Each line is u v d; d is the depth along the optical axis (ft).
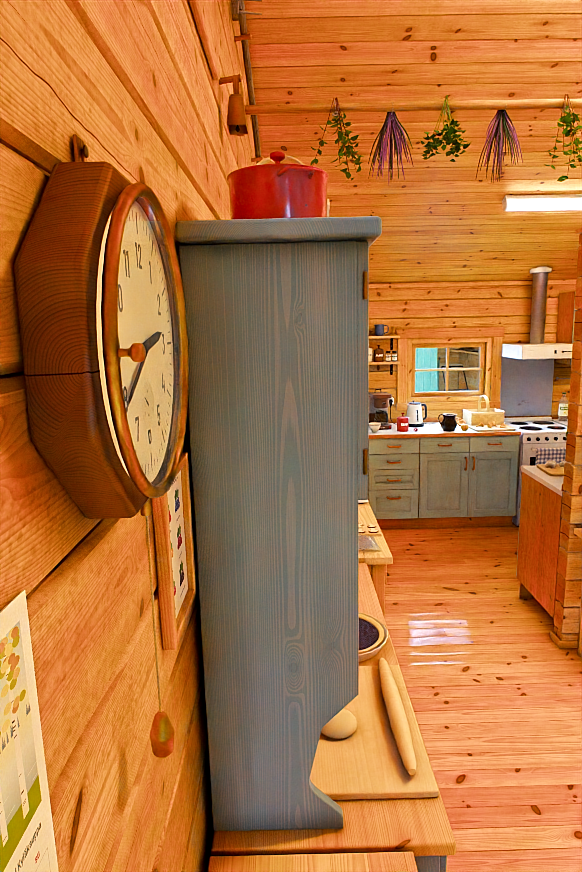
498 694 9.350
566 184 12.736
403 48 9.154
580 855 6.450
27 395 1.340
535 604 12.307
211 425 3.189
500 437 16.327
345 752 4.275
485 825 6.890
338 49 9.150
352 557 3.335
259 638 3.429
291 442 3.208
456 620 11.734
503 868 6.326
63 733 1.518
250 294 3.059
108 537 1.933
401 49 9.173
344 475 3.244
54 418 1.346
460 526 17.056
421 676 9.892
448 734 8.467
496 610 12.101
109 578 1.932
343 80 9.770
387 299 17.466
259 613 3.399
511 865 6.359
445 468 16.494
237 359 3.122
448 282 17.334
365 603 6.702
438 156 11.746
